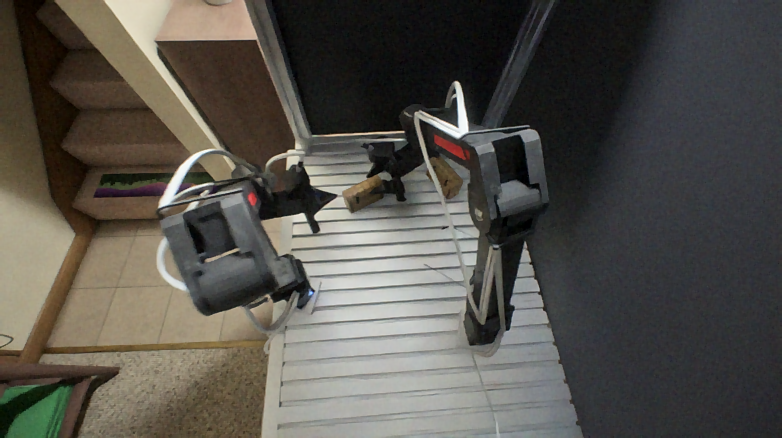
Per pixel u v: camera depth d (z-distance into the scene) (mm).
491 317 522
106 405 1369
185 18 922
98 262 1666
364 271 724
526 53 678
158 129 1623
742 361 318
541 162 372
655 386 422
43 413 1170
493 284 467
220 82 1006
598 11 484
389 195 832
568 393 615
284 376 623
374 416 604
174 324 1526
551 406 605
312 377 623
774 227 287
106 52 858
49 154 1516
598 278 519
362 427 586
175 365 1444
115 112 1675
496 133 402
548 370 633
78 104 1641
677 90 369
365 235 765
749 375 313
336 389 614
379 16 614
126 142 1582
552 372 632
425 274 722
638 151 427
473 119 895
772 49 281
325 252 744
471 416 596
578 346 582
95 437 1316
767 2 282
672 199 383
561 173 603
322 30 631
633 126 433
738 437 326
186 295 1591
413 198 815
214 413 1360
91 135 1601
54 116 1545
